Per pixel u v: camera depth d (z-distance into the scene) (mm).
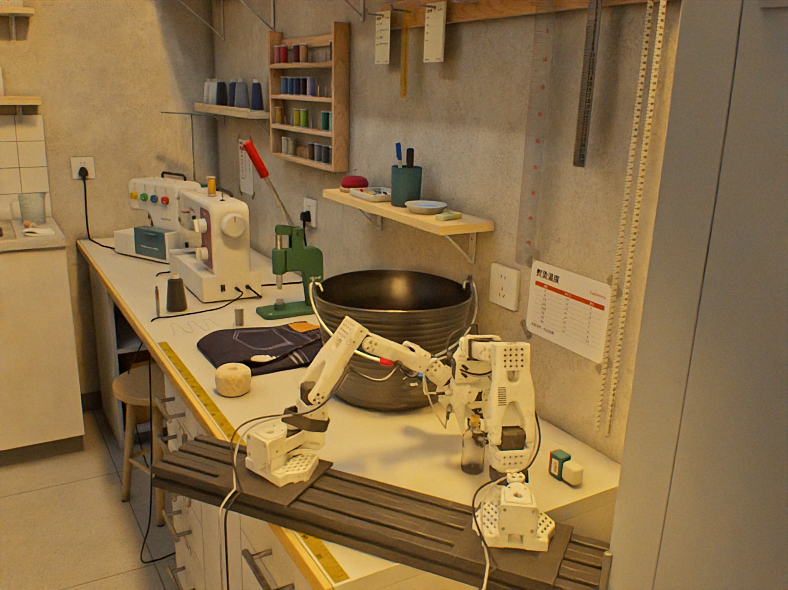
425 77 1636
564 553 928
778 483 516
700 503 579
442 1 1477
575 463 1170
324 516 1000
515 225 1420
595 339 1266
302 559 974
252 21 2540
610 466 1240
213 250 2060
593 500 1155
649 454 620
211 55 2968
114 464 2655
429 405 1443
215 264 2072
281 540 1044
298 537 1017
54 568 2064
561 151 1286
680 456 591
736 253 525
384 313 1314
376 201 1673
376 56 1748
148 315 1970
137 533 2249
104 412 3063
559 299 1333
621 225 1136
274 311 1994
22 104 2548
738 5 498
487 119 1459
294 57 2160
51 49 2661
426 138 1662
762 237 506
